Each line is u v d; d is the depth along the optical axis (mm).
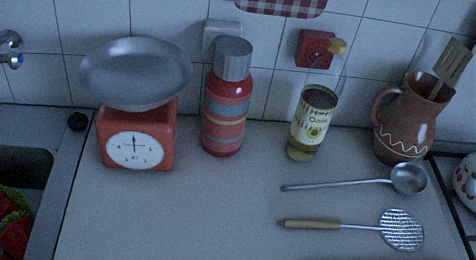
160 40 734
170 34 759
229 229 721
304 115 770
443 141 965
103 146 721
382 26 758
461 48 728
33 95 853
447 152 946
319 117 758
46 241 647
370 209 794
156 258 660
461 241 795
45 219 676
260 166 837
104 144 716
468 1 712
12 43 732
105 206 717
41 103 872
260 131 910
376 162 891
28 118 841
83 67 660
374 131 865
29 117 844
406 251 732
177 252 674
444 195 857
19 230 736
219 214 741
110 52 715
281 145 888
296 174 835
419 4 720
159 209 730
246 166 832
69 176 751
